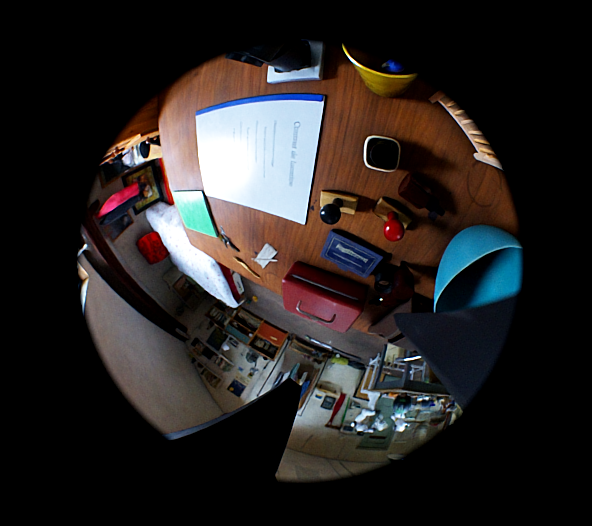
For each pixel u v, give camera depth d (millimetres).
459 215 164
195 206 434
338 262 333
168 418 750
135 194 1211
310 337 2938
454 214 169
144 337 1439
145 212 1840
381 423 1270
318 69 104
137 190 1178
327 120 172
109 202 847
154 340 1683
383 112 131
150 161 1471
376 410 2329
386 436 1797
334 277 375
